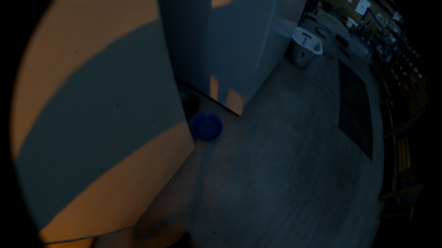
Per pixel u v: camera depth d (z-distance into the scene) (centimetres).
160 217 56.8
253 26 34.3
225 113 82.5
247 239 54.9
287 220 59.1
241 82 57.7
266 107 86.2
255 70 48.5
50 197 7.3
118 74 15.1
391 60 104.0
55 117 7.8
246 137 77.3
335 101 95.8
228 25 38.5
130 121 22.6
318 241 51.4
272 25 33.1
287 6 32.4
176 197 62.1
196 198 62.8
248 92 60.4
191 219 58.1
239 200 63.6
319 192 65.4
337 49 148.6
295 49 95.8
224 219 59.2
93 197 19.2
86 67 9.8
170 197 61.8
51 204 7.2
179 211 59.3
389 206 50.9
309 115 86.6
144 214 56.2
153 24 14.6
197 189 64.6
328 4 306.4
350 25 276.0
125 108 19.9
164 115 31.7
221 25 39.8
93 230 20.3
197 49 56.2
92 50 9.2
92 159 16.9
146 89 22.1
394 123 76.2
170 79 26.2
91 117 14.1
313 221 57.9
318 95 95.7
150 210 57.6
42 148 6.2
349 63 136.5
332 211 59.5
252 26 34.4
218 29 41.9
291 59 109.0
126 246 45.1
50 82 5.5
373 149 79.3
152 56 18.8
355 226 51.4
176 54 67.5
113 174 24.0
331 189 65.8
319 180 68.5
